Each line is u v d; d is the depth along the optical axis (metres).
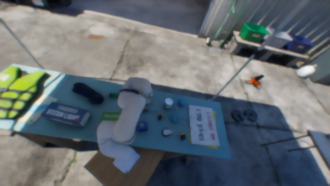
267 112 2.423
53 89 1.016
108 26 3.060
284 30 3.326
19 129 0.810
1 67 1.871
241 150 1.857
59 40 2.444
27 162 1.306
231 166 1.693
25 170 1.267
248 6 2.948
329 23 3.117
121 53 2.581
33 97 0.932
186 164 1.543
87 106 0.989
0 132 0.810
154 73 2.433
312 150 2.111
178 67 2.680
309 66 3.315
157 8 4.277
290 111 2.570
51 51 2.242
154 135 0.961
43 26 2.590
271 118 2.352
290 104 2.701
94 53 2.426
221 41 3.442
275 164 1.835
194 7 5.067
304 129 2.355
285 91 2.942
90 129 0.895
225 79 2.759
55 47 2.317
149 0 4.554
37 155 1.355
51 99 0.959
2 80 0.925
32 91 0.924
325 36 3.380
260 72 3.208
